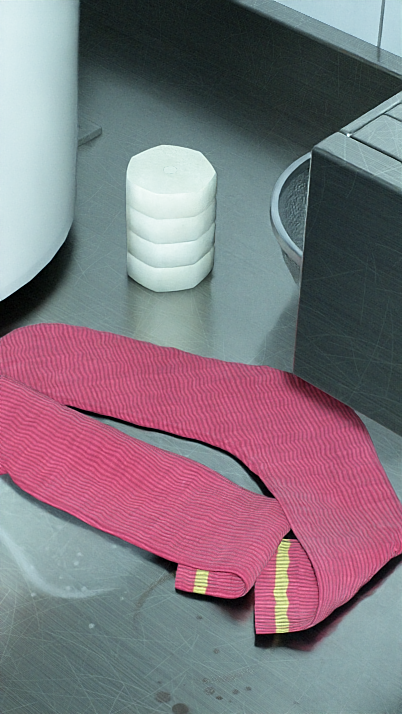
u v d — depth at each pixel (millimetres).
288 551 838
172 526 847
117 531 844
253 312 991
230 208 1073
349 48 1117
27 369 940
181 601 815
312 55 1137
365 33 1127
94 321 980
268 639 798
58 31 904
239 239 1048
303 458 891
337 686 777
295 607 809
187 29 1212
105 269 1020
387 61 1106
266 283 1013
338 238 636
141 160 984
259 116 1160
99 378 936
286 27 1142
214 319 985
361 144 624
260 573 819
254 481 881
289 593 816
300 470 884
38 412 895
